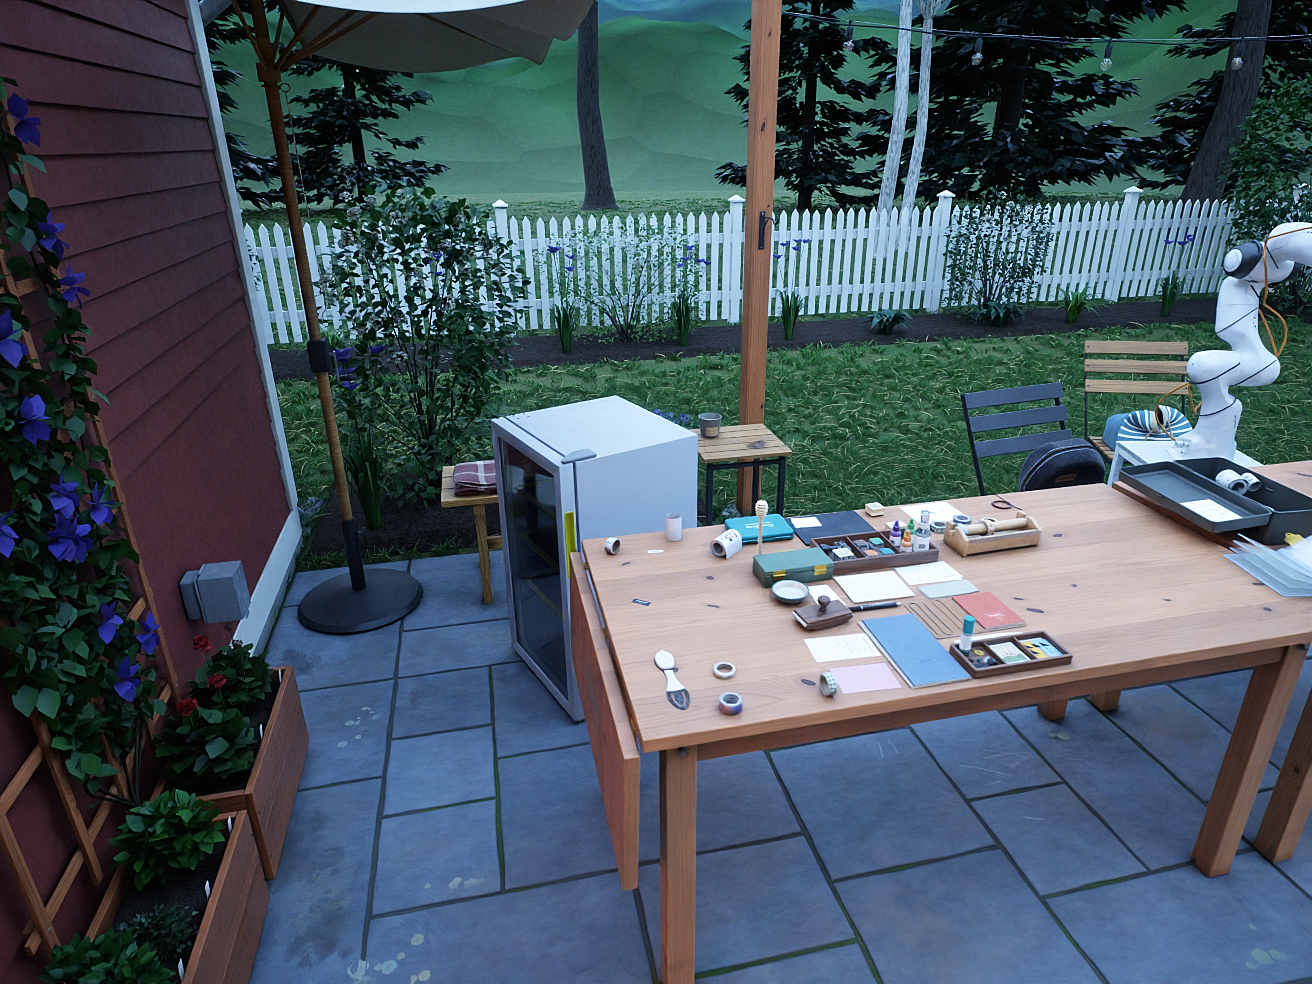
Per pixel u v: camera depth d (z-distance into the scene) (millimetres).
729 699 1416
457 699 2599
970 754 2353
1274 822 1976
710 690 1451
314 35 2940
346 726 2482
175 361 2327
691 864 1535
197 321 2531
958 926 1839
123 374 1972
